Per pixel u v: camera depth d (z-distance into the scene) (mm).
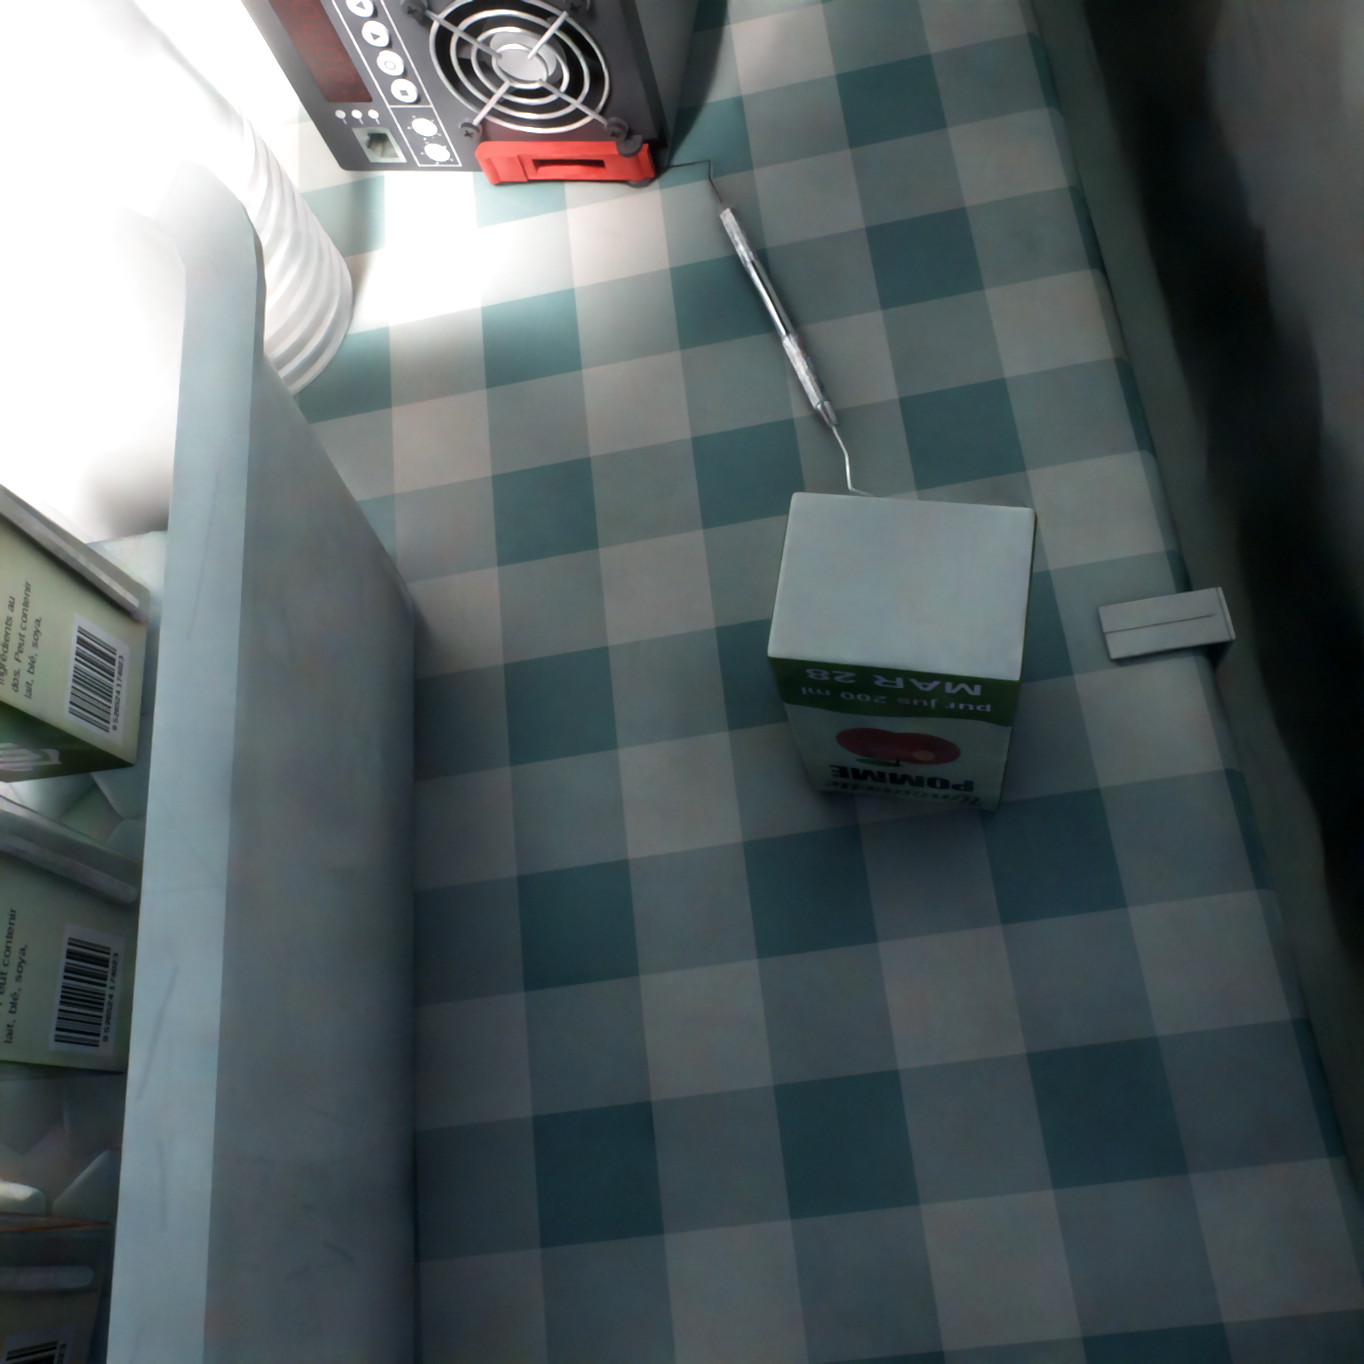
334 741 311
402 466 418
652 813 365
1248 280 450
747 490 394
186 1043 208
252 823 258
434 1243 336
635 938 354
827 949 344
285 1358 247
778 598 266
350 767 320
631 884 359
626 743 373
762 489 393
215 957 212
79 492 367
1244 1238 305
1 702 287
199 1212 199
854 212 421
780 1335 315
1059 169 414
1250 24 410
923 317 403
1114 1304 305
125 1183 202
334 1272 276
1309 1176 307
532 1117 342
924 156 424
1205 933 329
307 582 303
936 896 344
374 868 331
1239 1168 310
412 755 375
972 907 341
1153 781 344
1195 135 480
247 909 251
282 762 277
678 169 439
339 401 431
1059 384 388
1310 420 415
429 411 423
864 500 269
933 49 438
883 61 440
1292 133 391
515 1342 325
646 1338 320
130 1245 199
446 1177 341
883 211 419
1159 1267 306
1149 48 518
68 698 310
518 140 435
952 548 262
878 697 274
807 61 445
